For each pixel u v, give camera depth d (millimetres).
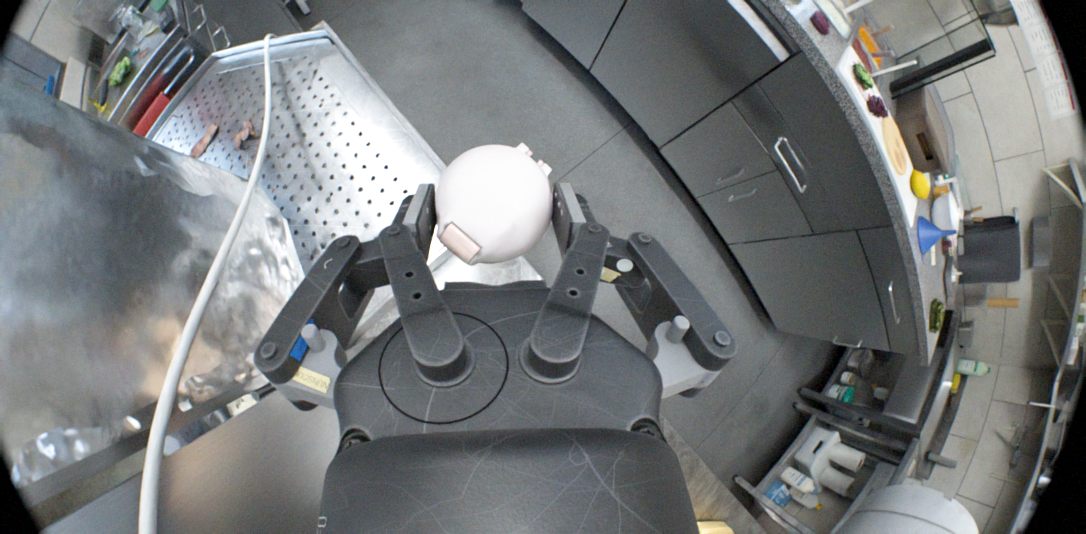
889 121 426
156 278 102
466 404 64
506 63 1314
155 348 88
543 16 1142
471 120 1279
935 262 486
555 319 74
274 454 131
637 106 1154
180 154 161
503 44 1318
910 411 688
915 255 451
